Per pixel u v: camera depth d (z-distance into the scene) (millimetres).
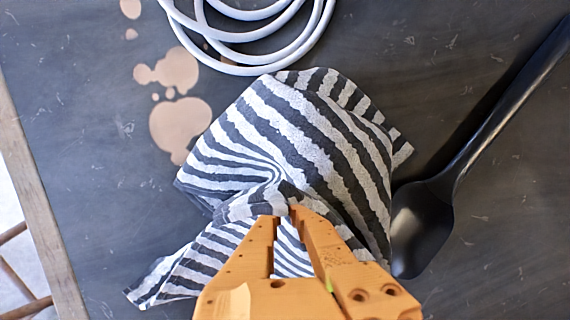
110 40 307
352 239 239
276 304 88
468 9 309
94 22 306
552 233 317
